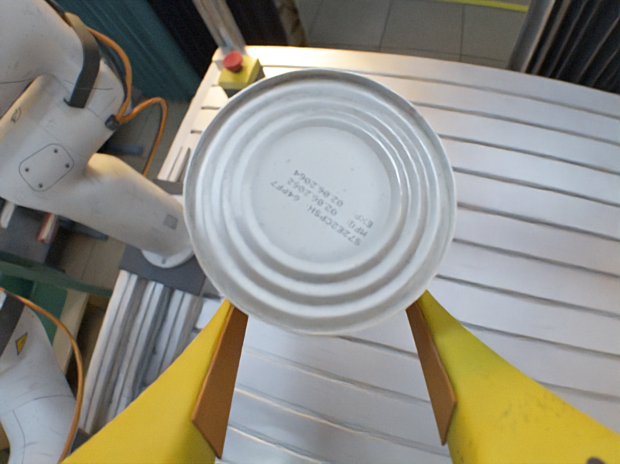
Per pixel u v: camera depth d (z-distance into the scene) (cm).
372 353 46.3
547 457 5.5
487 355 8.4
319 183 9.0
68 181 30.7
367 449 42.4
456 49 162.3
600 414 36.7
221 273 8.5
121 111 30.3
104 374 50.4
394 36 172.7
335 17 186.1
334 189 9.0
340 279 8.5
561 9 79.7
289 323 8.3
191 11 118.6
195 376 9.2
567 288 42.9
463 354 8.6
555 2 81.5
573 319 41.5
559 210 46.3
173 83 168.6
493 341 43.3
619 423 35.7
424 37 168.7
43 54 21.3
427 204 8.9
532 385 7.2
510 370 7.8
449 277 47.3
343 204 8.9
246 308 8.3
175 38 138.3
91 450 6.9
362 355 46.5
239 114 9.3
